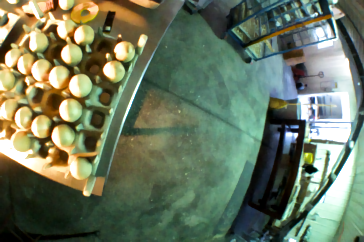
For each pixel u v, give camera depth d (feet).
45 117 0.516
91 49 0.690
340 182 4.986
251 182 6.597
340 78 6.743
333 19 1.365
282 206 4.730
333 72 7.602
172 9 1.038
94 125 0.764
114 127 0.856
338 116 16.096
